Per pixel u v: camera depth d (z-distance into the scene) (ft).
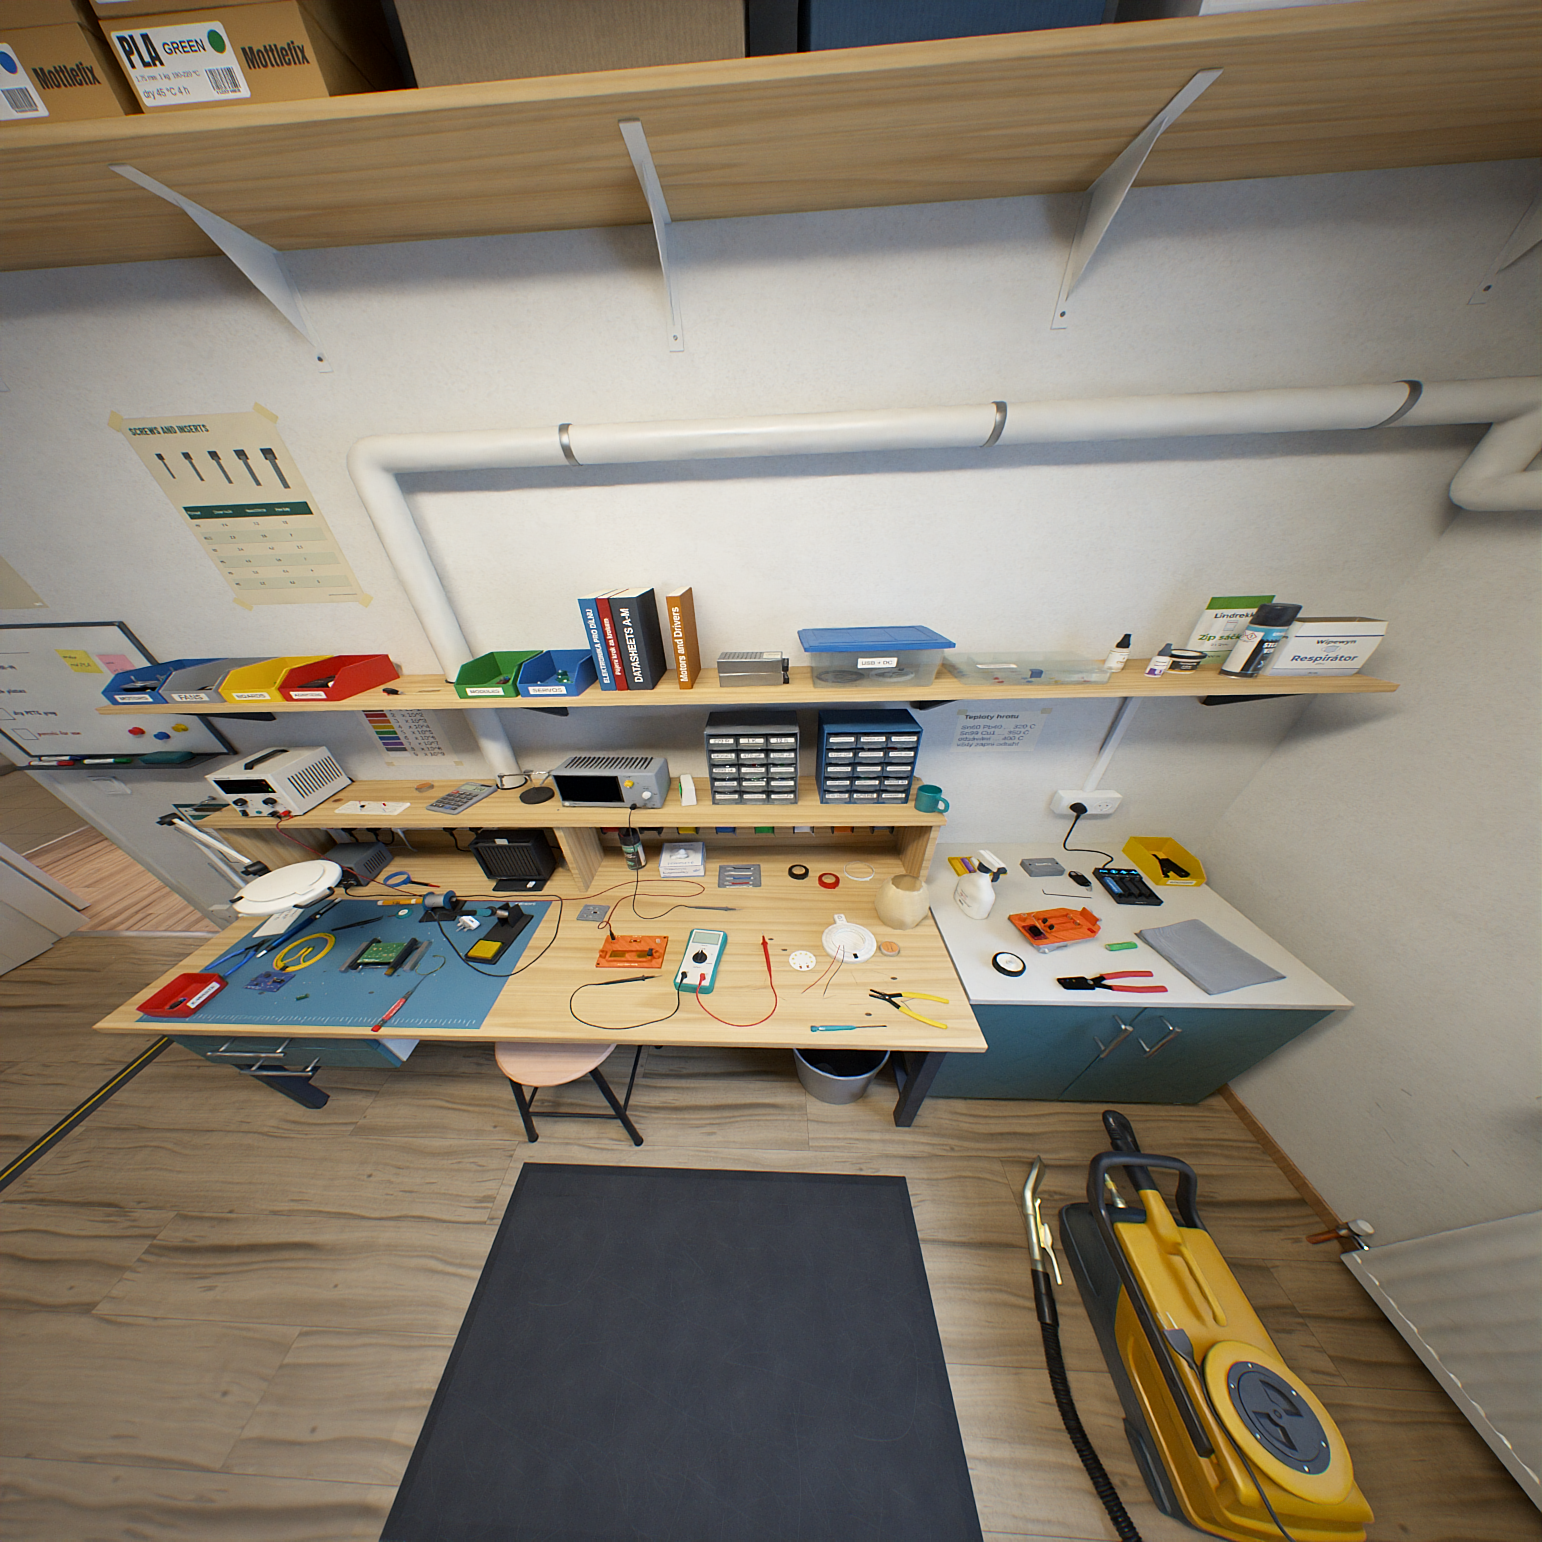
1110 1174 4.108
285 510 3.229
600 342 2.642
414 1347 3.359
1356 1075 3.574
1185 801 4.497
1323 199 2.234
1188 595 3.351
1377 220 2.267
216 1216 4.058
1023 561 3.254
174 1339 3.432
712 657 3.775
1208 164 2.101
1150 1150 4.254
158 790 4.918
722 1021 3.219
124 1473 2.939
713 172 2.038
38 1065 5.318
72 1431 3.086
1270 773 4.146
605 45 1.610
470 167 1.961
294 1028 3.290
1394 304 2.437
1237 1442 2.320
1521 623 2.748
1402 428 2.741
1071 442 2.839
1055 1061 3.954
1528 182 2.181
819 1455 2.905
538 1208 4.022
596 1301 3.521
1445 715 3.065
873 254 2.397
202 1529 2.762
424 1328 3.439
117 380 2.827
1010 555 3.234
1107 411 2.516
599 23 1.584
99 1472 2.945
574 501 3.132
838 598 3.455
